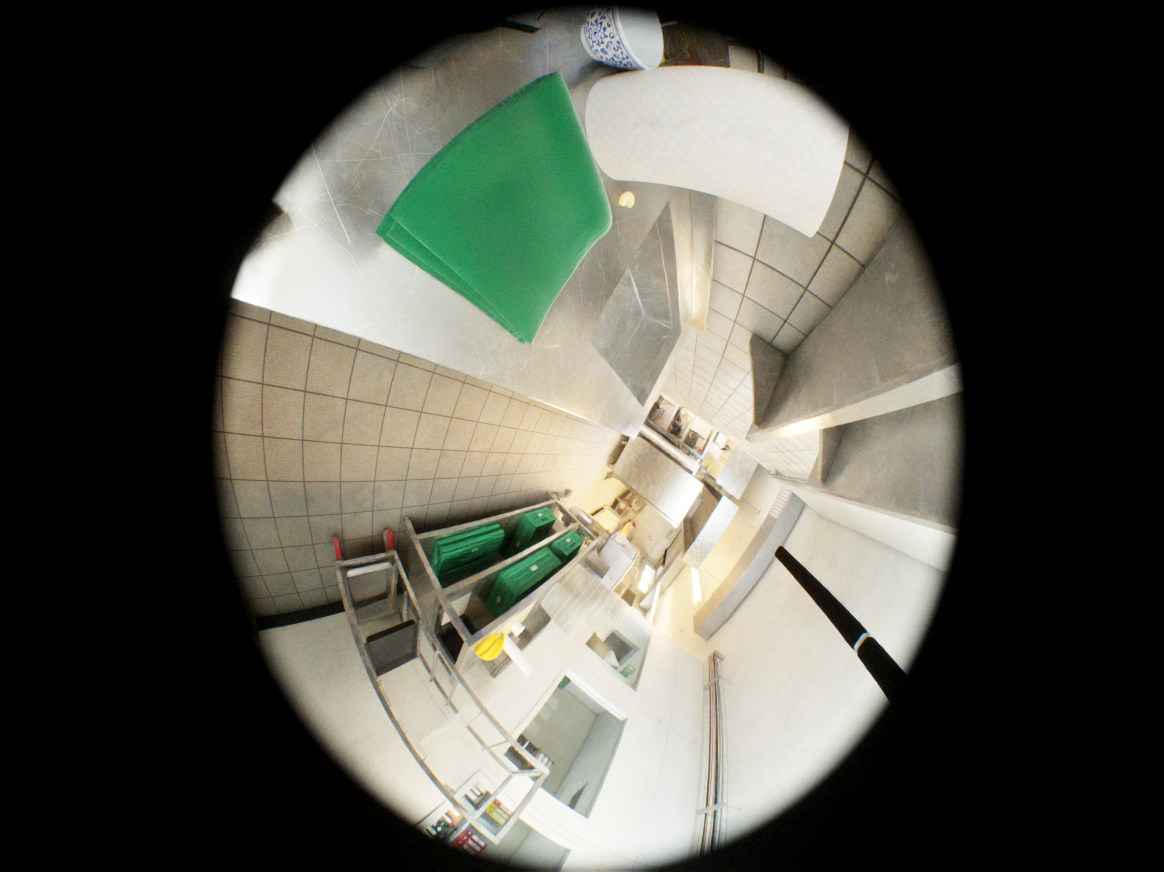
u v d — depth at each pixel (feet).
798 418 1.073
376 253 0.243
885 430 0.778
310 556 1.619
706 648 7.439
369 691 1.468
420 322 0.417
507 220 0.421
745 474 11.318
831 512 4.091
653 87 0.193
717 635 7.434
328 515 1.930
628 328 2.463
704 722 3.951
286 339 0.809
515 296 0.573
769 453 5.095
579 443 8.942
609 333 2.195
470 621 3.970
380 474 2.723
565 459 8.609
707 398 5.363
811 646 2.706
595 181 0.482
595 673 4.986
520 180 0.368
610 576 7.975
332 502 1.974
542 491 8.327
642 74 0.178
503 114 0.207
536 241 0.525
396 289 0.325
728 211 0.984
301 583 1.396
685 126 0.246
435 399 3.175
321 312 0.197
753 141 0.181
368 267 0.245
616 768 2.401
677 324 2.279
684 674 5.981
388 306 0.328
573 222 0.570
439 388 3.151
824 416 0.770
